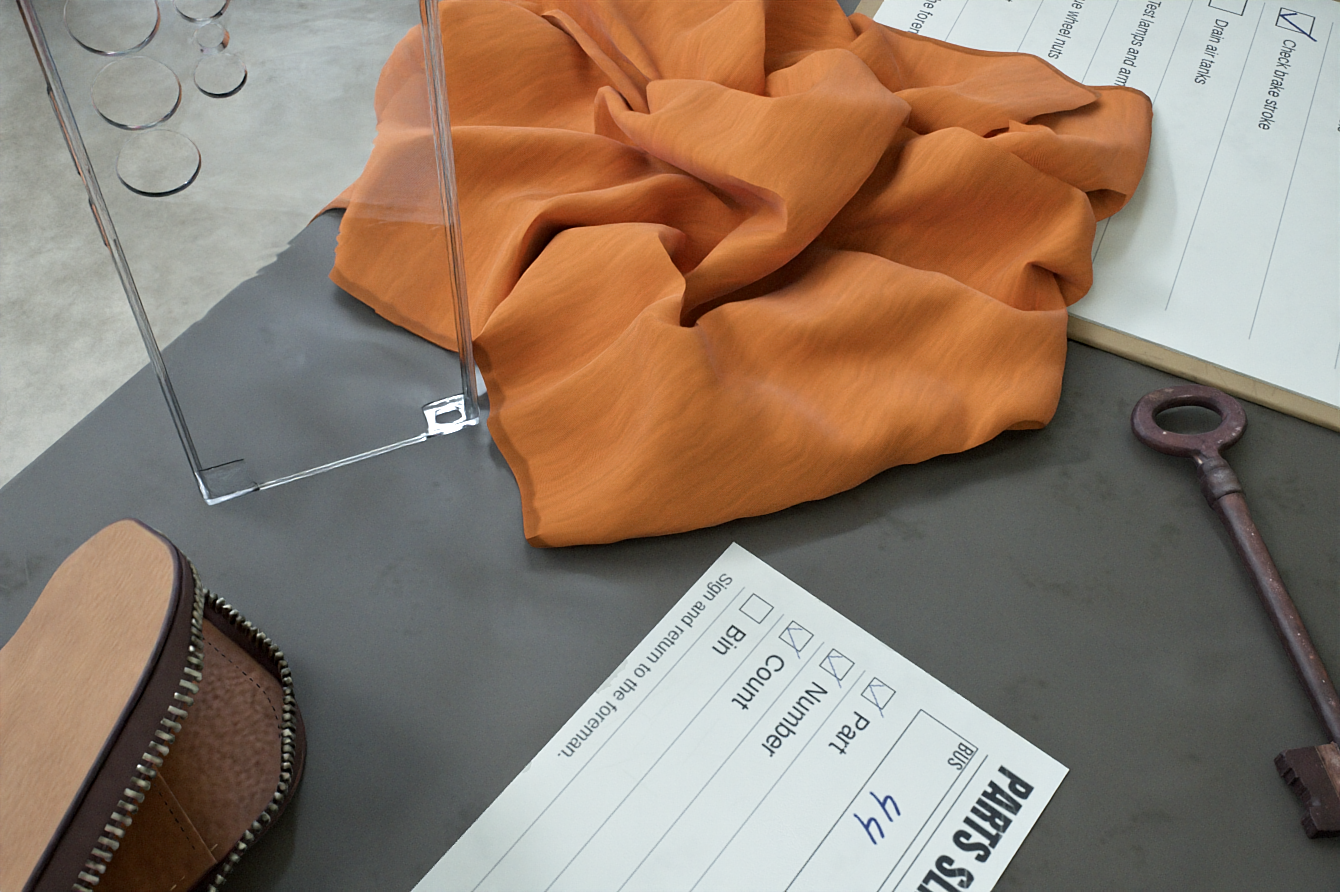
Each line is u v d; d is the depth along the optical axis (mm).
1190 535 392
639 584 373
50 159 1560
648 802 335
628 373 385
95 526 376
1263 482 405
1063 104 474
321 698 348
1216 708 359
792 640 364
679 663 358
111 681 283
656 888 322
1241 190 478
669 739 345
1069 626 372
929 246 444
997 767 345
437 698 349
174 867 311
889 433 388
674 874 324
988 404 400
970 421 400
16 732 301
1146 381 427
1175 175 481
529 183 451
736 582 374
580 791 335
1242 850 335
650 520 372
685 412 368
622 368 387
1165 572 384
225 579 368
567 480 387
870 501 394
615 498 371
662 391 372
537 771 338
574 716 348
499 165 449
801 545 383
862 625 369
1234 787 345
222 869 307
